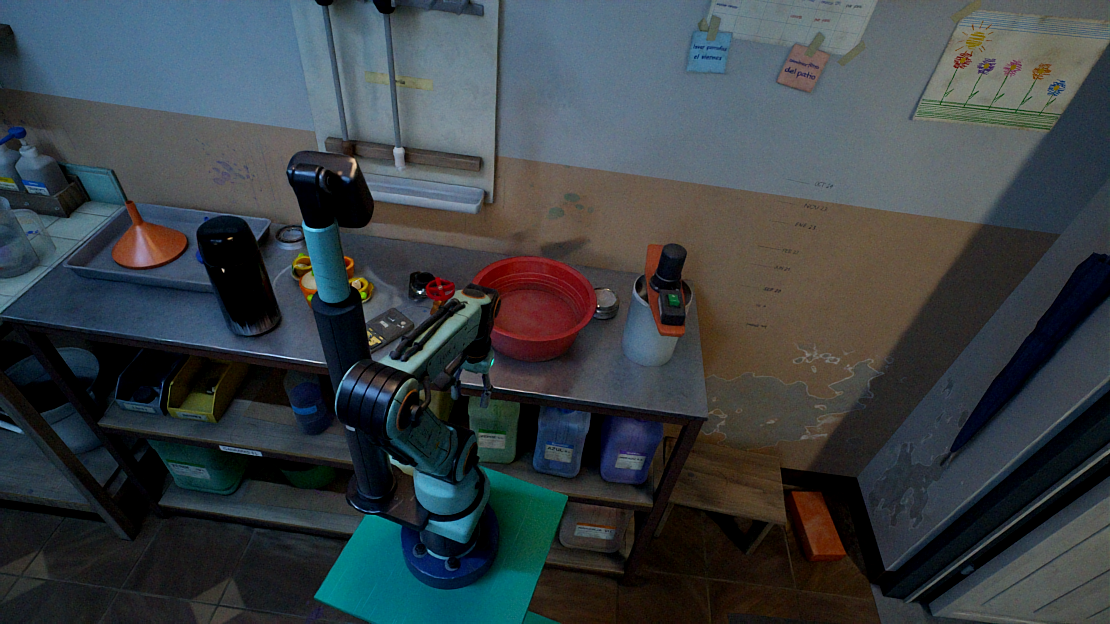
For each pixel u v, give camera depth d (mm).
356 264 1456
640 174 1356
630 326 1261
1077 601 1701
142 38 1256
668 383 1269
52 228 1460
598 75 1212
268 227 1481
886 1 1066
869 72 1152
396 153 1307
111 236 1422
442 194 1418
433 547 964
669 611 1778
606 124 1282
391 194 1356
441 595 981
